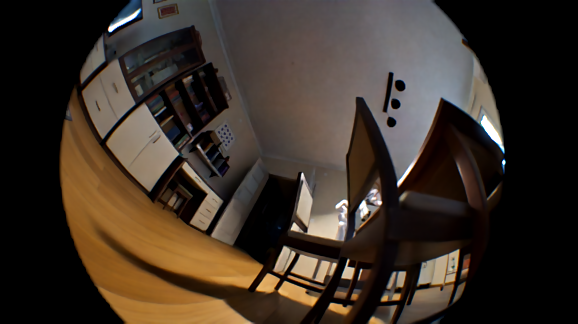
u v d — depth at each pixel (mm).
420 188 371
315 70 1939
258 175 3379
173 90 1351
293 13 1227
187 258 555
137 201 685
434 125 249
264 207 4704
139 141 1000
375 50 1236
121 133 743
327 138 2954
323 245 633
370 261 381
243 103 3045
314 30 1386
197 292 289
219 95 2103
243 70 2375
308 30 1416
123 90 587
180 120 1535
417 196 177
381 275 128
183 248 665
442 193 375
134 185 973
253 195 3261
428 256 181
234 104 2828
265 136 3705
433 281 655
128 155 880
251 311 334
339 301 311
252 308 365
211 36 1620
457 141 154
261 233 4153
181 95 1569
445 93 889
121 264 101
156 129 1193
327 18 1146
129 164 904
